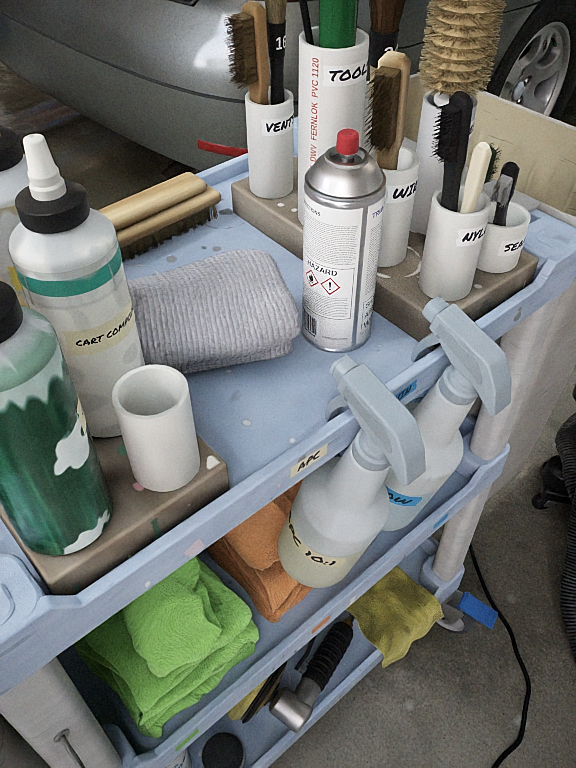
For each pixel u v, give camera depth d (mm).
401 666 1235
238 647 722
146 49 1596
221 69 1516
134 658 669
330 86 578
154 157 2557
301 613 798
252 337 551
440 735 1154
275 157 696
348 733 1157
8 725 545
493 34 544
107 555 446
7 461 359
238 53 616
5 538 486
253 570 787
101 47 1693
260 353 584
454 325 543
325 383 591
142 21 1581
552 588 1339
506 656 1247
